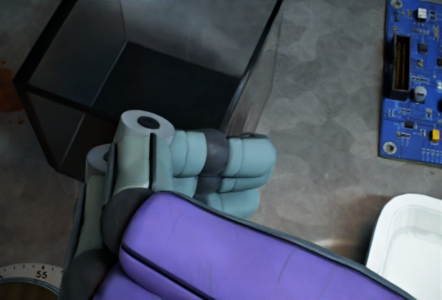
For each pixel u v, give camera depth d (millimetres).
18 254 313
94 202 180
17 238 316
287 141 340
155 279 140
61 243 316
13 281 266
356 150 339
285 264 134
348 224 323
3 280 266
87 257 157
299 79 355
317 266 134
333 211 326
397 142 339
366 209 327
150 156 164
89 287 153
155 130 176
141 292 146
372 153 339
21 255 313
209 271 135
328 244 319
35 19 367
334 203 327
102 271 154
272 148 197
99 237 165
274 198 328
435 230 313
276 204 327
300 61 359
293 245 138
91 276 153
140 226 140
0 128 339
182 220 140
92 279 153
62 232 318
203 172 189
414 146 339
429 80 355
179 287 138
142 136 173
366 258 296
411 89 352
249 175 196
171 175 167
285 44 364
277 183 331
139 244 140
